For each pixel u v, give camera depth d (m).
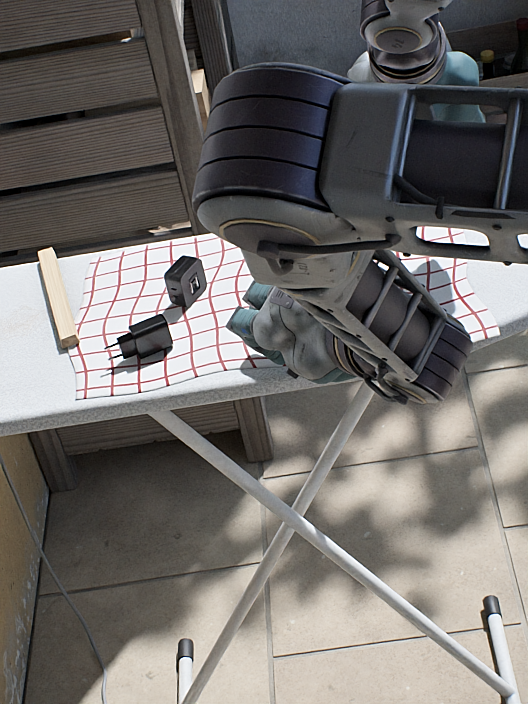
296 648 2.402
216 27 3.140
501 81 3.439
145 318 1.758
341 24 3.705
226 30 3.418
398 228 0.849
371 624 2.414
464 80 1.487
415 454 2.727
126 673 2.424
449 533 2.549
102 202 2.391
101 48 2.211
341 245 0.866
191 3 3.103
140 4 2.165
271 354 1.577
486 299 1.667
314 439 2.813
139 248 1.887
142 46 2.211
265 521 2.660
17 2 2.159
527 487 2.606
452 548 2.519
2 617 2.375
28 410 1.653
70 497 2.805
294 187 0.840
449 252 0.878
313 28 3.709
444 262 1.739
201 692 2.290
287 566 2.554
